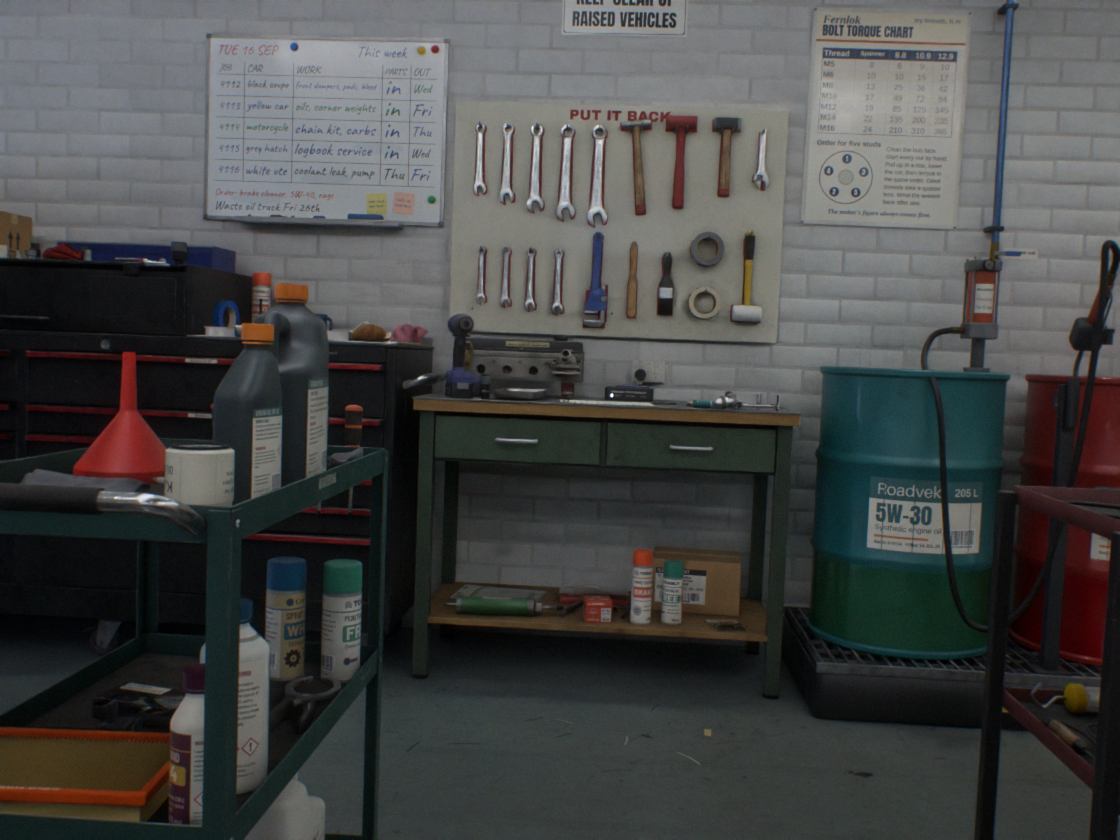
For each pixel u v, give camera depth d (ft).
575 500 12.811
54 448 10.978
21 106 12.953
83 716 5.155
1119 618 4.326
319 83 12.651
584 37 12.464
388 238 12.758
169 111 12.839
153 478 4.984
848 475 10.783
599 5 12.418
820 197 12.382
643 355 12.648
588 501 12.801
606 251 12.499
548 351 11.752
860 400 10.669
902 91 12.249
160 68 12.809
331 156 12.695
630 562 12.810
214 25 12.735
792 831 7.779
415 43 12.549
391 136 12.634
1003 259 12.312
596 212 12.372
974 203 12.295
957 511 10.424
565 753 9.127
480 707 10.220
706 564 11.555
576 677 11.288
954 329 10.840
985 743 5.752
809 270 12.461
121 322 11.062
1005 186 12.259
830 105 12.311
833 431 11.006
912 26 12.198
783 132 12.285
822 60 12.286
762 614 11.683
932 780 8.845
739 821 7.913
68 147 12.946
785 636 12.177
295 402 4.773
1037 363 12.359
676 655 12.273
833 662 10.331
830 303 12.470
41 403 11.213
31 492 3.458
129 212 12.944
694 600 11.597
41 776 4.158
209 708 3.744
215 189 12.810
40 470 4.771
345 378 10.736
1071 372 12.340
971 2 12.159
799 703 10.713
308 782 8.315
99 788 4.078
